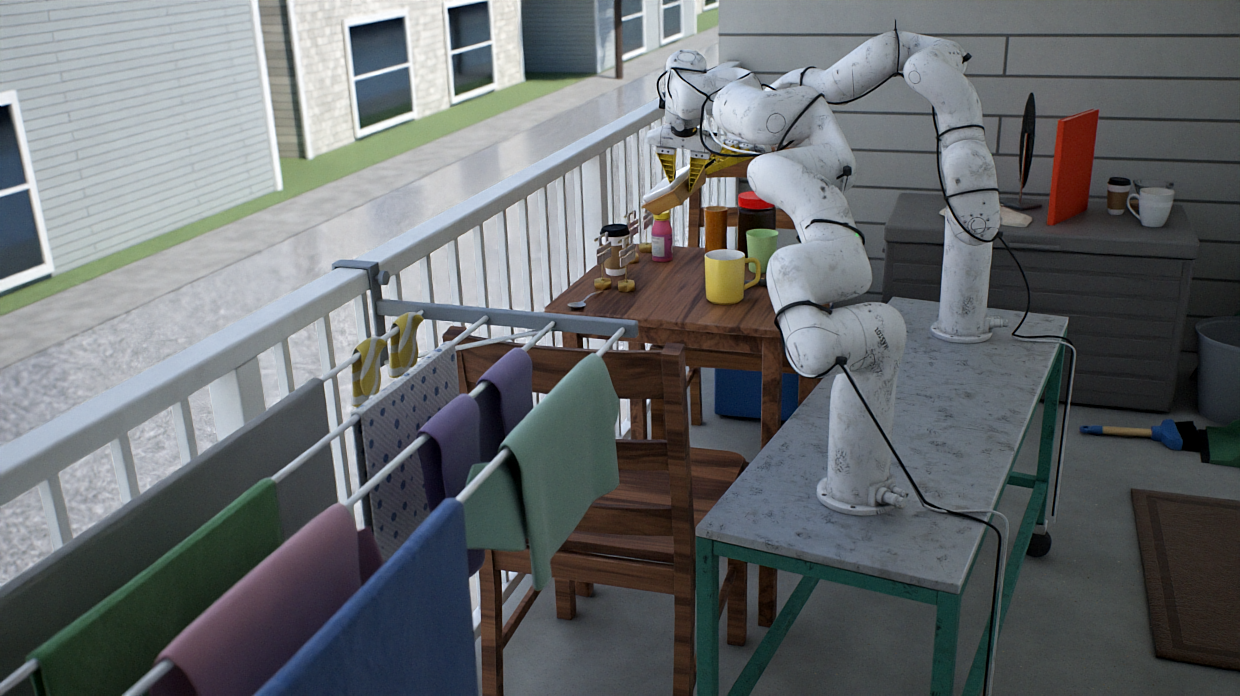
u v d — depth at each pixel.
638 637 2.467
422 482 1.591
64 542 1.274
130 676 1.069
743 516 1.741
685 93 2.047
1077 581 2.614
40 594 1.098
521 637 2.481
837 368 1.638
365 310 1.835
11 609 1.066
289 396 1.470
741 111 1.848
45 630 1.108
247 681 1.033
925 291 3.523
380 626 1.053
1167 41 3.582
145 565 1.232
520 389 1.565
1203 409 3.400
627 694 2.289
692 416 3.456
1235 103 3.580
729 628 2.416
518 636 2.485
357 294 1.770
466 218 2.102
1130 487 3.018
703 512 2.074
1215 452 3.181
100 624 1.024
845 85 2.374
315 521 1.152
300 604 1.104
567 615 2.531
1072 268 3.356
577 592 2.622
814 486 1.823
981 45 3.763
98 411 1.300
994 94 3.803
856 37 3.884
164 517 1.256
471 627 1.242
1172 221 3.424
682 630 1.959
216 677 0.987
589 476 1.550
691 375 3.342
